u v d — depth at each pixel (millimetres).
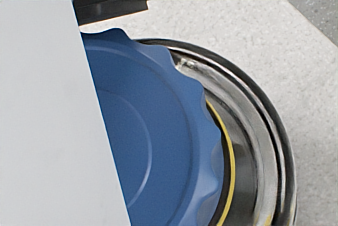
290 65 365
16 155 57
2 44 61
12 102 59
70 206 66
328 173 354
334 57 364
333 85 361
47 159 64
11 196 54
